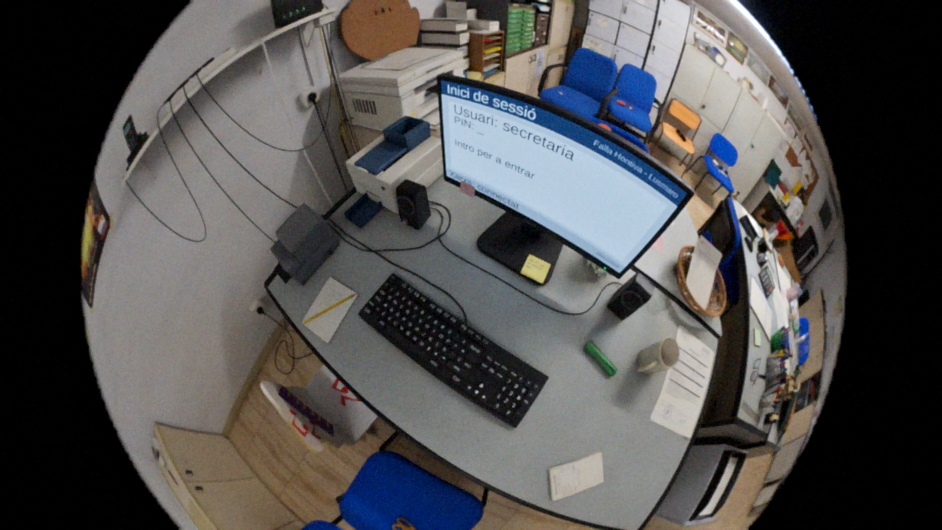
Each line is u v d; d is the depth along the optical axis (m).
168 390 0.455
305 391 0.873
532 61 1.541
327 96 0.862
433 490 0.624
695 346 0.538
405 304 0.600
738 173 1.556
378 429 1.089
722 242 0.859
